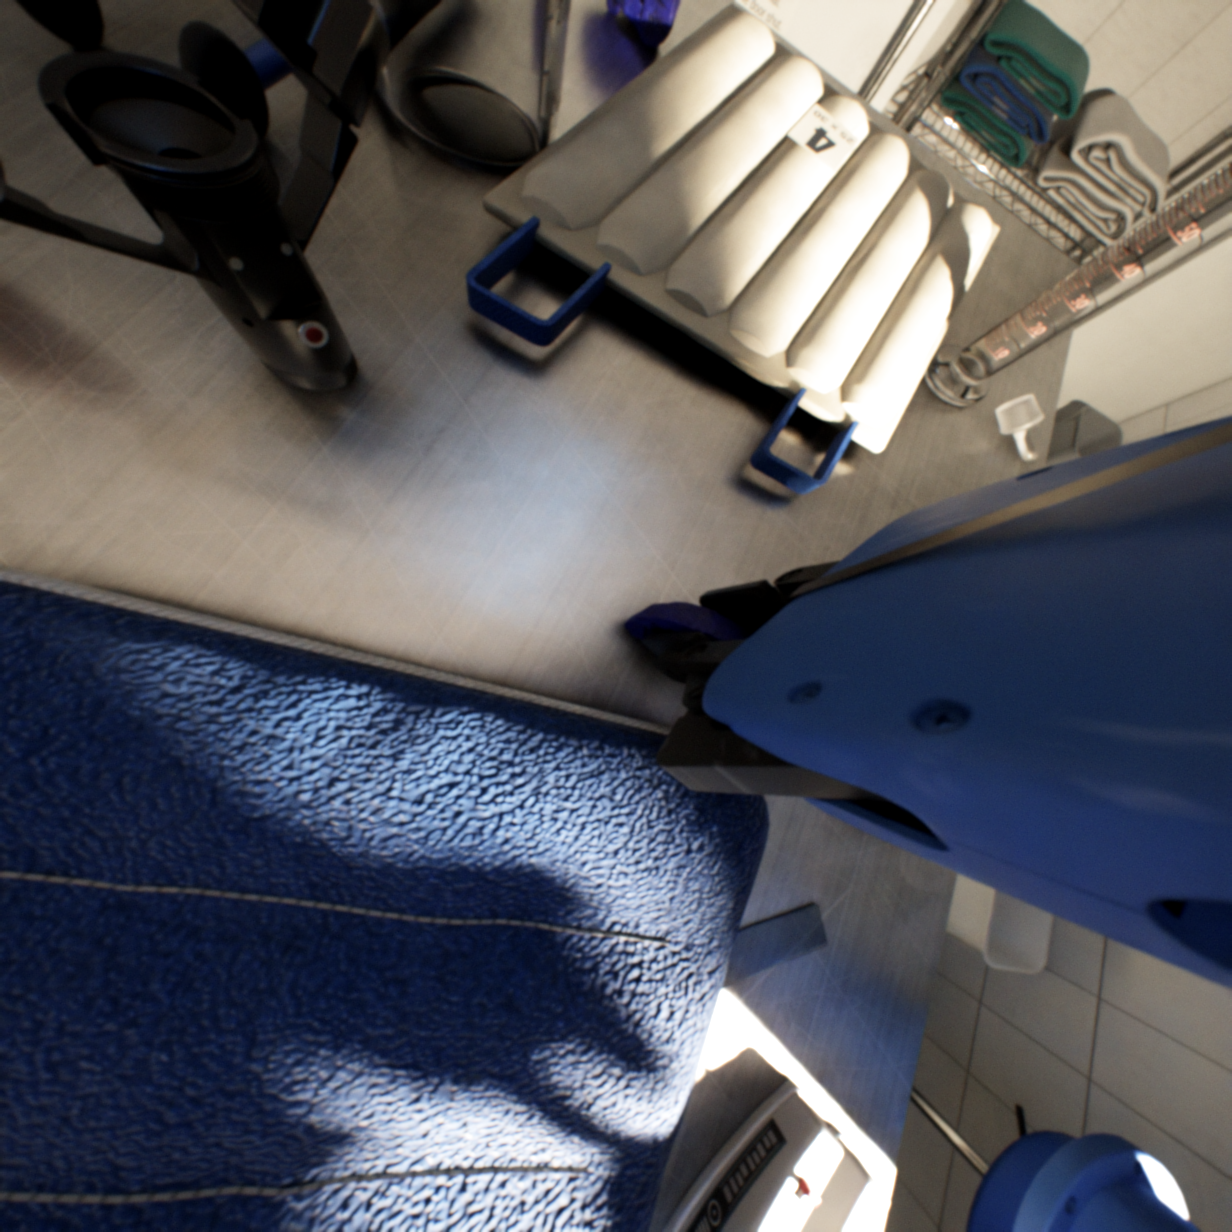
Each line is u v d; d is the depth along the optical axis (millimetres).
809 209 233
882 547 89
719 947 125
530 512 175
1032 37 844
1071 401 1422
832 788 65
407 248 176
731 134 210
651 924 120
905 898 201
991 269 303
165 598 135
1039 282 320
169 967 87
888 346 223
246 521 145
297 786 96
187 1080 84
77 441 134
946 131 1131
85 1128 80
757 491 211
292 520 149
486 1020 100
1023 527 59
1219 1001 753
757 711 64
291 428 153
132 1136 82
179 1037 85
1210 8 870
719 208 211
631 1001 111
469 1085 98
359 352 164
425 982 99
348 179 173
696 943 123
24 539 127
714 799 129
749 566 203
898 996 192
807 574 123
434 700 113
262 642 109
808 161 225
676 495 197
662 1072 110
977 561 58
